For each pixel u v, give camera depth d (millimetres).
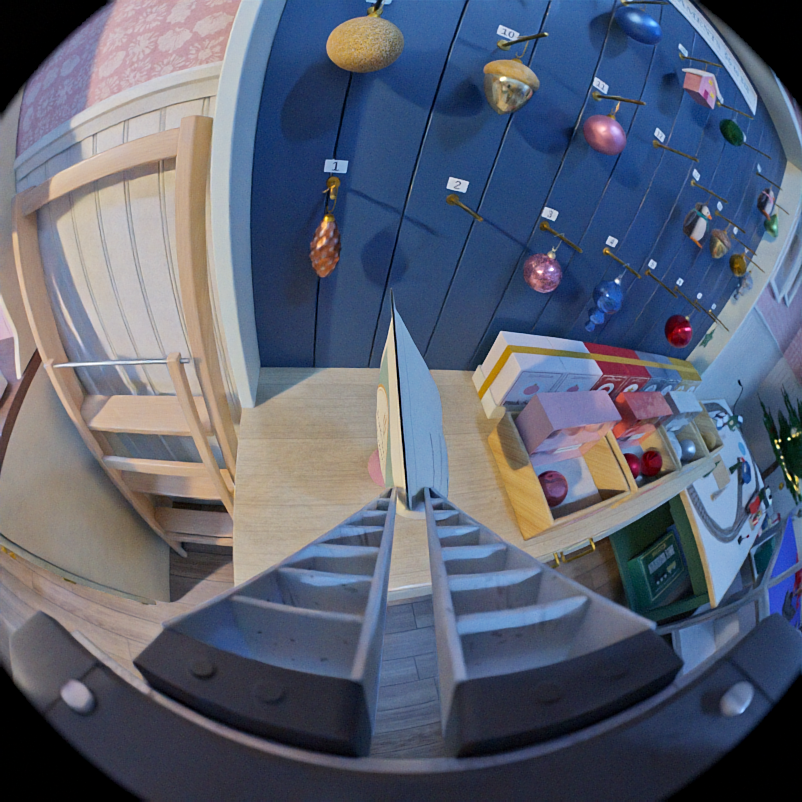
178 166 221
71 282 302
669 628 789
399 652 853
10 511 153
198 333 373
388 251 406
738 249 419
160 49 98
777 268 477
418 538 401
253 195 302
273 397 493
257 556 334
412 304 484
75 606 477
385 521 111
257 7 75
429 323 520
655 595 876
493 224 393
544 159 314
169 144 205
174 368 372
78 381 452
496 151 306
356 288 444
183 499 988
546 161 316
